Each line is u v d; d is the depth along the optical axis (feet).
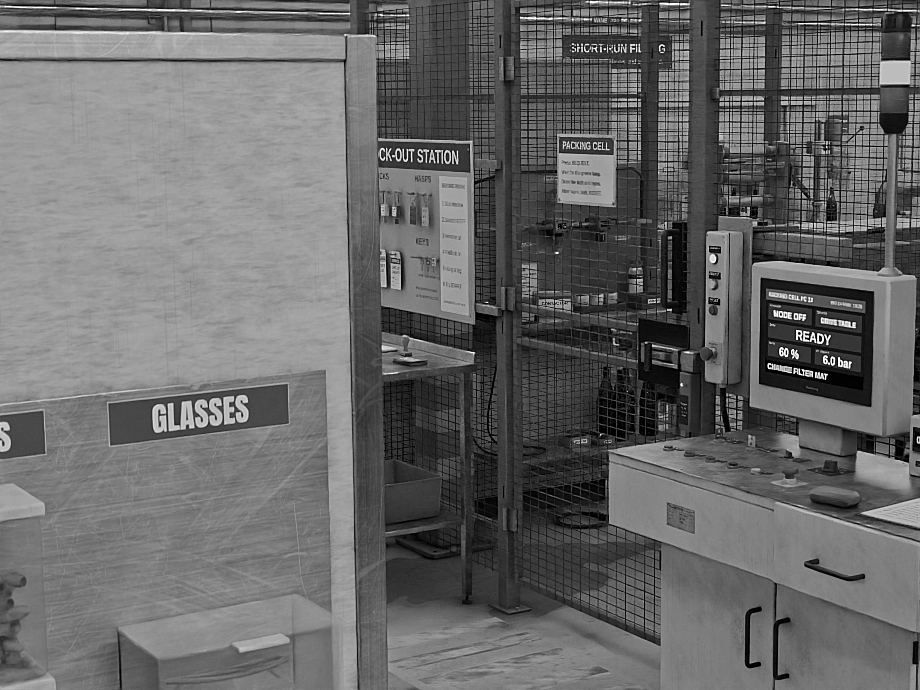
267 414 6.205
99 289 5.840
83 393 5.855
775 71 25.268
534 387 23.912
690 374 15.986
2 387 5.698
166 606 6.087
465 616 19.333
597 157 17.225
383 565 6.588
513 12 18.368
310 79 6.176
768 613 13.054
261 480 6.231
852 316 13.431
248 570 6.249
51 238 5.725
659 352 16.471
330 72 6.216
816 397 13.895
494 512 23.889
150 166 5.884
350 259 6.348
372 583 6.571
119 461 5.919
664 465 13.595
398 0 35.392
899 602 11.359
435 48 21.060
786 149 24.089
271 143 6.123
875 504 12.214
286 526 6.312
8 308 5.675
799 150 42.578
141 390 5.930
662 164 40.251
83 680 5.949
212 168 6.011
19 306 5.694
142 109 5.842
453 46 21.197
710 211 15.849
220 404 6.097
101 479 5.891
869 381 13.336
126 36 5.758
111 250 5.845
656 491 13.682
